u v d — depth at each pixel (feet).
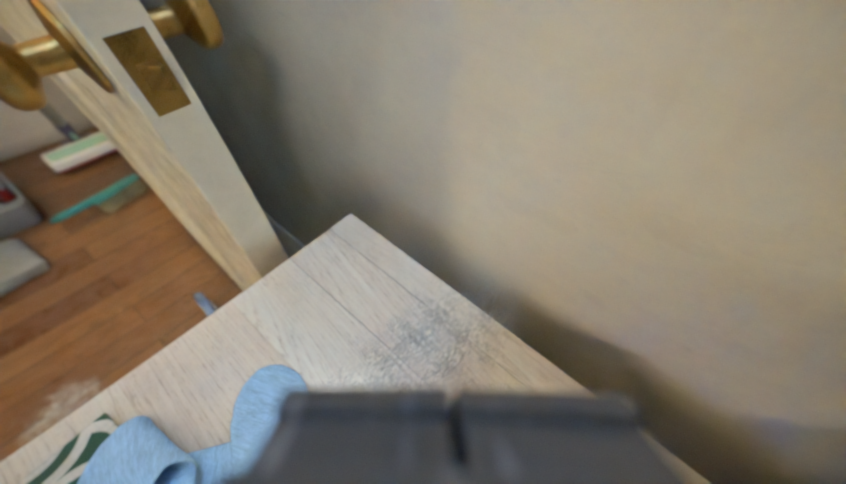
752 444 1.297
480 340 1.319
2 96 0.976
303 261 1.539
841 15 0.634
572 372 1.766
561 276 1.398
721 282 1.004
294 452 0.171
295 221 3.513
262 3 1.661
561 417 0.193
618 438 0.185
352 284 1.468
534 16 0.906
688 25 0.740
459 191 1.501
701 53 0.751
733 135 0.795
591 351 1.563
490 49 1.031
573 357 1.682
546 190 1.192
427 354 1.296
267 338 1.353
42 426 3.616
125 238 4.804
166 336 4.033
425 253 2.056
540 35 0.921
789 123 0.736
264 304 1.432
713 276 1.007
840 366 0.958
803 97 0.706
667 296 1.139
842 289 0.852
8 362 3.969
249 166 3.404
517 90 1.048
